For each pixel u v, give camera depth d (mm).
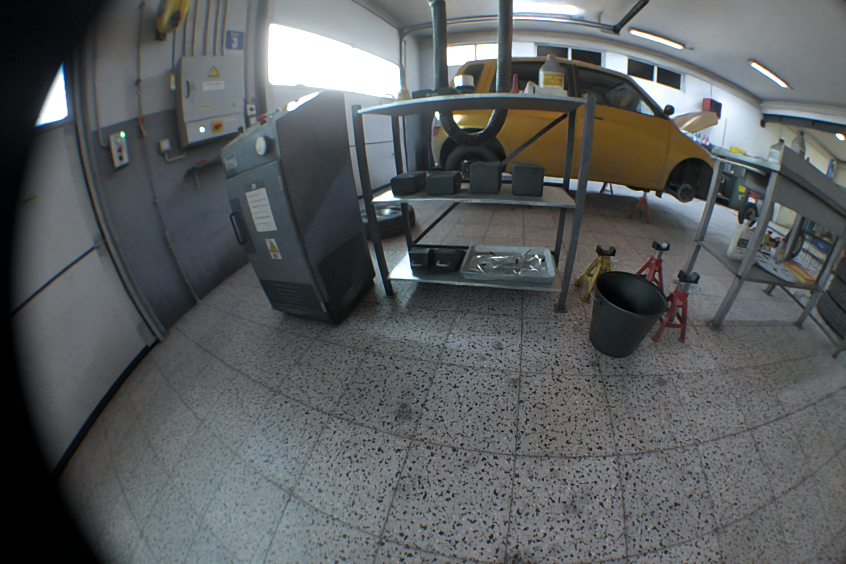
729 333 905
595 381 777
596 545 345
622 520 387
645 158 1955
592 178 2220
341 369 803
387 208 2120
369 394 727
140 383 404
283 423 576
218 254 1264
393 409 689
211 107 760
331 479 467
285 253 756
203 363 681
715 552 213
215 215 1180
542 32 3478
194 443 372
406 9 2419
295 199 668
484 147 2164
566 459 558
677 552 264
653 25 2191
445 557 341
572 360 863
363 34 2145
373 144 3261
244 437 485
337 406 672
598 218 2345
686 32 1963
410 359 867
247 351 805
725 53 1945
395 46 2989
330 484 454
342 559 287
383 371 813
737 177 3861
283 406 629
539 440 613
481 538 387
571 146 992
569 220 2239
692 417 597
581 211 846
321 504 399
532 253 1318
